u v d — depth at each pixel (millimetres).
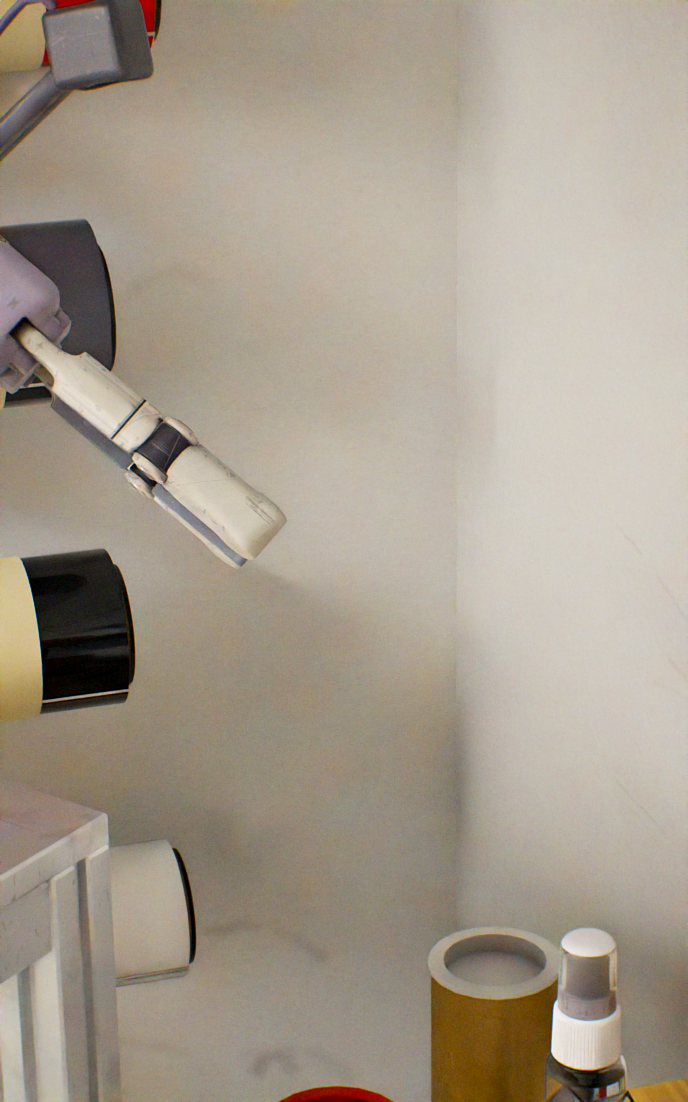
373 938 2323
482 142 2034
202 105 2021
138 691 2177
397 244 2104
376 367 2136
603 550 1896
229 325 2089
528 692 2085
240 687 2202
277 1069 2343
